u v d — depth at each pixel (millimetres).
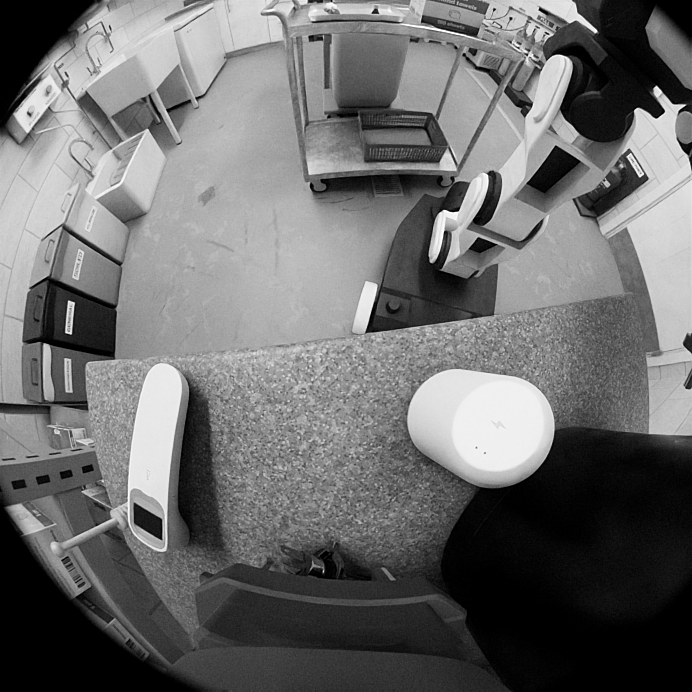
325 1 608
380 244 1186
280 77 1487
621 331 197
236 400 152
